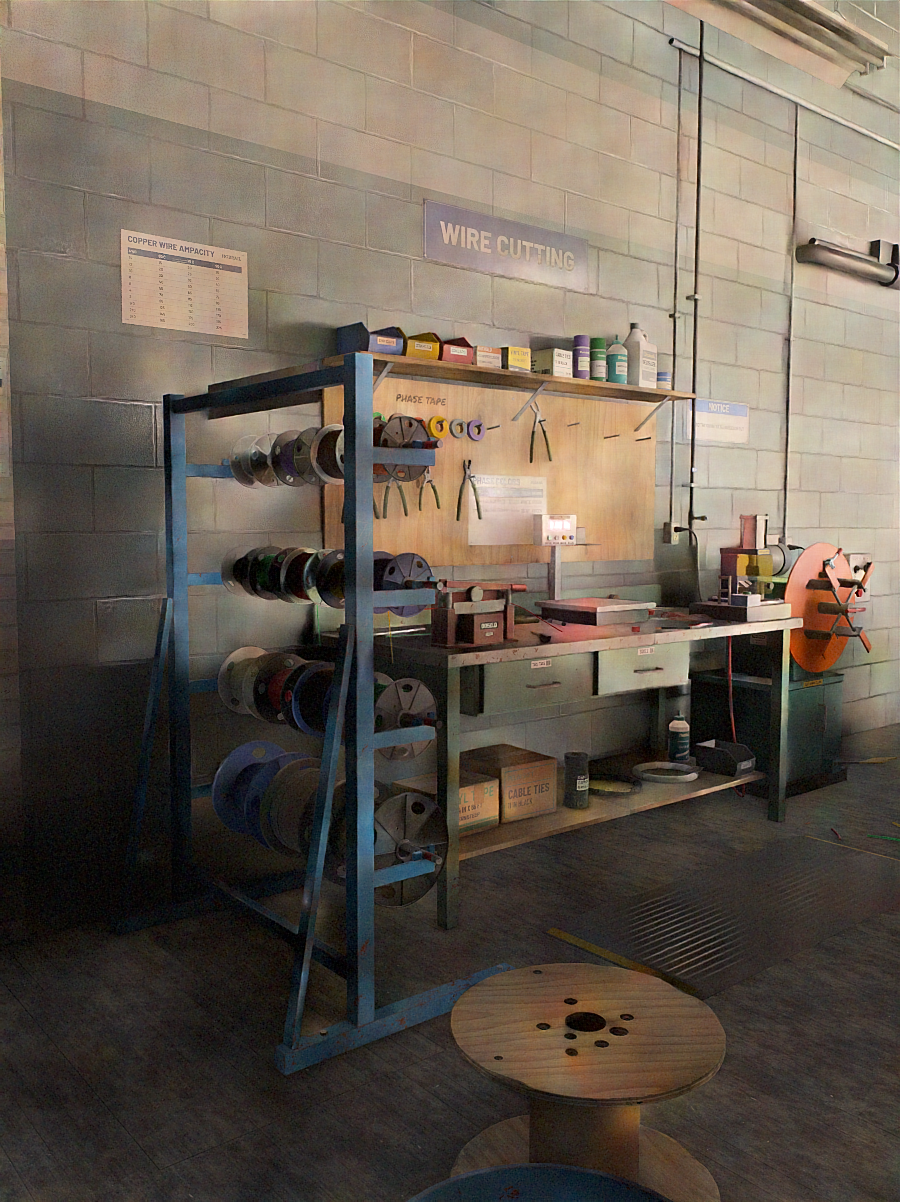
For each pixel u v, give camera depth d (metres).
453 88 3.873
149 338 3.186
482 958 2.939
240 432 3.403
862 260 5.558
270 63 3.388
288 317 3.489
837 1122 2.143
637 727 4.788
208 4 3.239
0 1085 2.274
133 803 3.139
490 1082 2.292
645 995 1.991
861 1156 2.029
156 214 3.175
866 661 6.080
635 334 4.404
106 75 3.052
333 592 2.764
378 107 3.666
